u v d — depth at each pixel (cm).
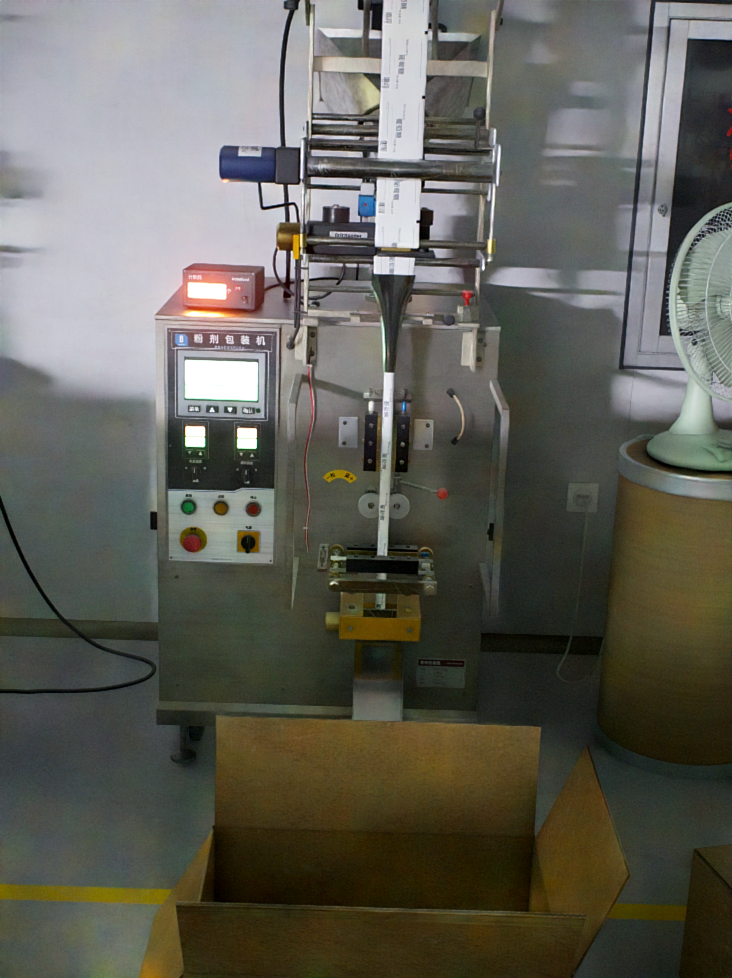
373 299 310.4
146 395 367.4
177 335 286.1
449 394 288.7
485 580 290.2
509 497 375.1
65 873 271.1
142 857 277.5
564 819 221.9
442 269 357.5
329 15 339.7
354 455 294.2
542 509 376.0
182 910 180.9
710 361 296.2
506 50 341.9
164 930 221.9
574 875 208.2
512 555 379.9
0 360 364.8
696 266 293.9
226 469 294.3
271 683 309.4
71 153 349.5
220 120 347.0
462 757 229.1
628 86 344.3
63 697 346.9
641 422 368.9
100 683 355.5
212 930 184.5
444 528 298.8
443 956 188.6
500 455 265.5
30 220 354.3
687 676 310.2
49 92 345.2
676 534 302.8
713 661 308.6
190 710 306.6
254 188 351.8
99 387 366.8
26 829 286.2
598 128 347.2
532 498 375.2
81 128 347.7
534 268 357.3
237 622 305.2
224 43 341.7
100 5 339.3
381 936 184.8
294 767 229.3
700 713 312.3
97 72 343.8
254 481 295.0
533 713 347.1
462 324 277.1
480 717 343.9
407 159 246.4
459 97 295.6
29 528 378.2
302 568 301.5
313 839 231.9
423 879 234.0
